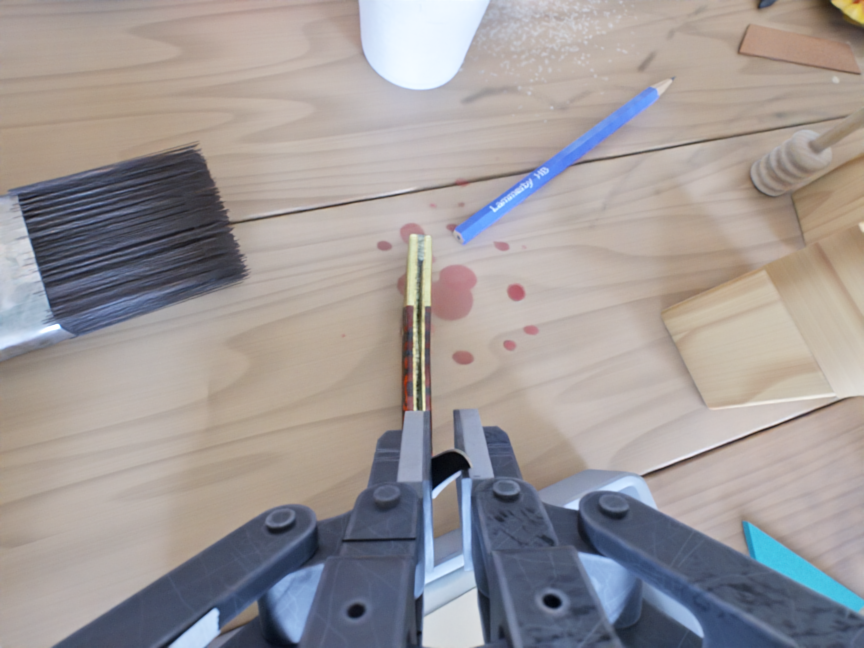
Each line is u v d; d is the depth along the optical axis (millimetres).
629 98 235
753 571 70
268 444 162
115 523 147
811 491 196
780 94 257
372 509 87
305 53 207
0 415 149
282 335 172
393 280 186
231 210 181
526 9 238
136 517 149
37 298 145
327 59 208
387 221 193
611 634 55
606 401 190
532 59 230
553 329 194
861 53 279
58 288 147
